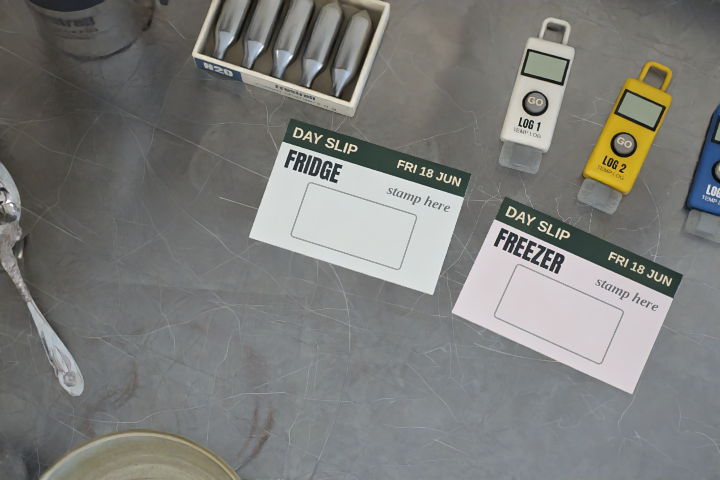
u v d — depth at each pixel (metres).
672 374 0.997
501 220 1.021
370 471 0.986
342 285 1.014
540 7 1.057
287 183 1.029
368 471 0.986
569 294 1.008
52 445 0.993
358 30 1.033
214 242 1.023
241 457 0.990
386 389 0.998
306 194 1.027
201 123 1.042
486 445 0.989
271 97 1.045
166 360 1.005
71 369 1.002
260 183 1.031
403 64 1.049
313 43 1.031
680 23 1.053
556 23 1.046
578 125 1.037
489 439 0.990
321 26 1.034
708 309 1.007
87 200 1.031
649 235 1.019
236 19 1.037
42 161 1.037
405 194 1.026
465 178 1.028
